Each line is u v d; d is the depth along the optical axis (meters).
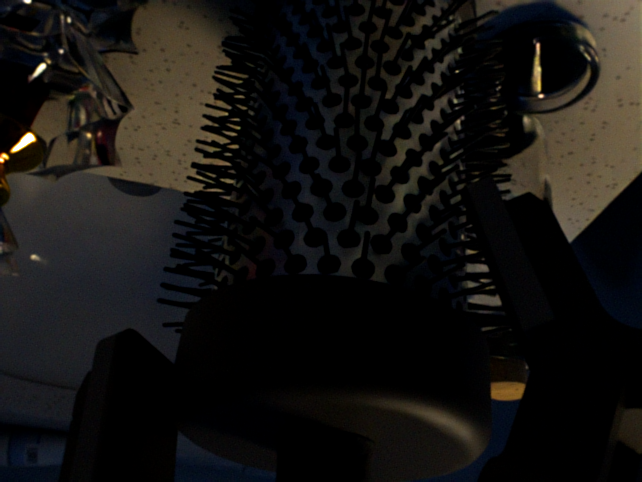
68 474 0.129
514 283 0.107
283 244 0.128
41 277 0.688
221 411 0.131
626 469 0.100
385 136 0.153
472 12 0.201
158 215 0.631
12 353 0.660
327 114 0.156
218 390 0.125
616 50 0.220
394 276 0.135
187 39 0.233
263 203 0.141
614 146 0.258
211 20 0.225
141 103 0.262
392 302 0.127
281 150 0.155
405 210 0.145
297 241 0.139
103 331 0.697
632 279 1.056
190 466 0.781
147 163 0.295
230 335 0.127
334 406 0.122
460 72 0.172
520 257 0.110
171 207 0.618
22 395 0.650
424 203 0.149
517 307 0.104
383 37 0.165
